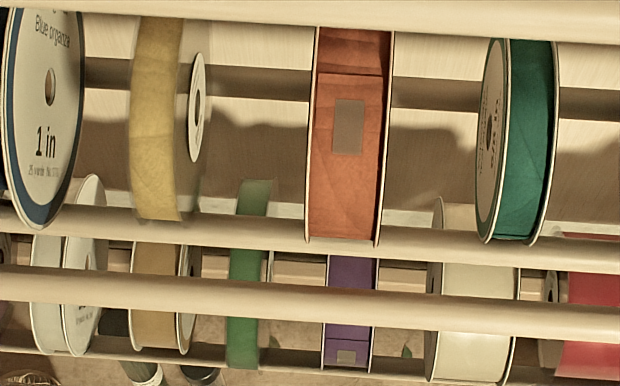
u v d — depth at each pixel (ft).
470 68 1.914
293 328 3.317
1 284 1.339
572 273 1.923
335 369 2.101
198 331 3.315
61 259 1.884
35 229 1.373
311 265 2.980
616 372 1.961
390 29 0.713
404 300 1.328
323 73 1.233
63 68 1.447
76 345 1.992
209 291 1.332
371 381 3.253
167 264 1.935
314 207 1.289
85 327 2.053
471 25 0.699
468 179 2.348
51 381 3.092
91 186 2.025
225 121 2.178
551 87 1.287
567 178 2.306
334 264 1.901
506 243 1.459
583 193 2.371
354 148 1.237
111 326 2.509
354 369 2.098
